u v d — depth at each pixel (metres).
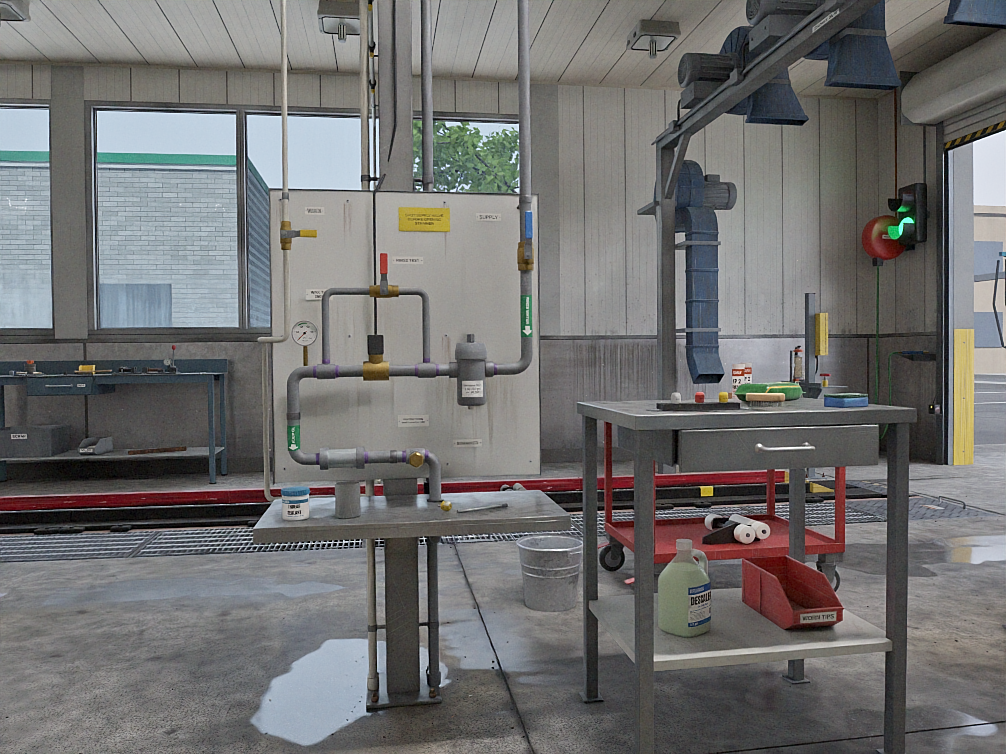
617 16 5.710
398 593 2.219
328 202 2.150
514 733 2.005
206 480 6.257
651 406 1.981
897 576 1.824
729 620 2.003
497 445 2.239
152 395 6.607
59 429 6.066
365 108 2.209
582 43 6.214
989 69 5.614
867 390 7.645
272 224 2.128
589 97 7.139
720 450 1.730
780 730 1.998
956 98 6.051
